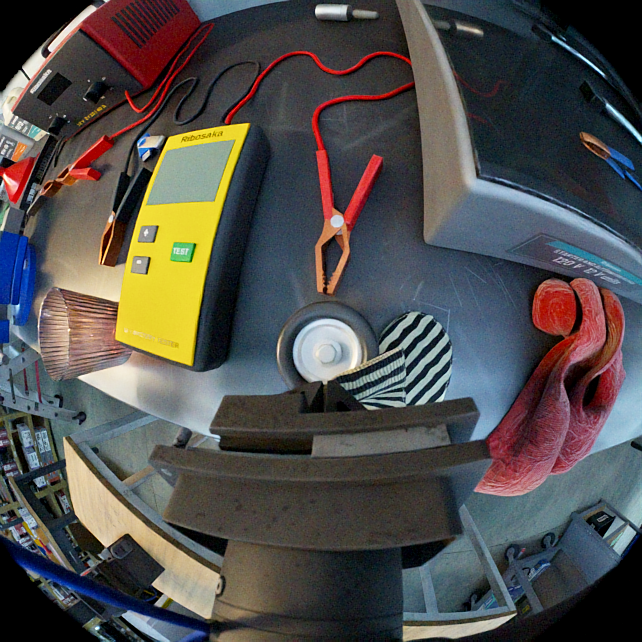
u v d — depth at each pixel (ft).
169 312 0.548
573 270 0.430
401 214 0.616
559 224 0.279
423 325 0.593
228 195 0.549
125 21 0.311
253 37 0.724
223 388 0.672
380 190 0.625
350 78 0.645
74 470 0.954
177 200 0.555
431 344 0.590
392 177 0.621
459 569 3.052
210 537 0.231
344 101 0.646
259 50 0.710
